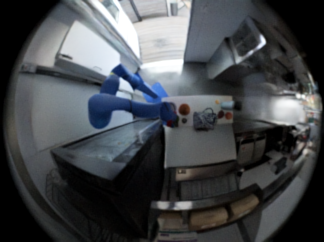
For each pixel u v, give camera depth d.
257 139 0.681
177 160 0.735
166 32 1.516
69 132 0.503
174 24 1.435
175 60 1.629
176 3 0.877
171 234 0.241
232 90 1.553
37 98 0.178
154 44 1.614
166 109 0.441
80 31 0.272
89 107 0.201
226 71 1.031
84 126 0.687
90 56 0.505
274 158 0.586
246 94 1.497
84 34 0.329
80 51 0.378
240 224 0.182
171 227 0.271
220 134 0.747
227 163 0.631
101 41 0.571
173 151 0.768
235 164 0.579
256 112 1.504
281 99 1.175
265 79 0.623
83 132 0.669
